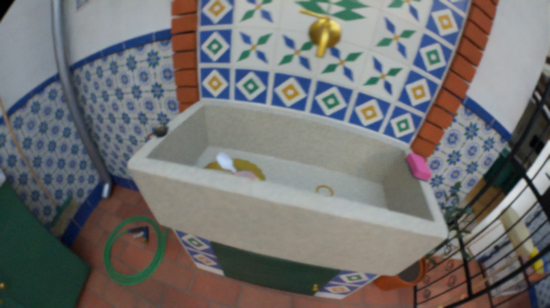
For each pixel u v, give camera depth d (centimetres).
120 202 113.0
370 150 64.3
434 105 47.8
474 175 65.0
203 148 70.2
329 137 63.8
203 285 91.8
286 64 50.7
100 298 67.6
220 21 40.3
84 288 66.2
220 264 78.4
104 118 72.7
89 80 52.4
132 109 68.8
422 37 33.7
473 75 33.5
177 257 98.6
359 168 71.2
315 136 64.5
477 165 60.8
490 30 18.5
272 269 70.8
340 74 50.4
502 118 41.1
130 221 104.3
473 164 61.3
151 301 78.3
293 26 40.9
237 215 41.4
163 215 48.7
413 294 96.8
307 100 59.2
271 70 52.8
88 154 82.5
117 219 103.7
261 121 63.2
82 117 66.1
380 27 35.9
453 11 22.2
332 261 50.9
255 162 71.3
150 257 94.2
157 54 49.2
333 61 47.6
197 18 38.6
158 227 106.3
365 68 47.1
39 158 43.5
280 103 61.5
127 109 68.7
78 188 83.5
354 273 67.4
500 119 41.9
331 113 61.2
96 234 91.5
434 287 106.4
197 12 37.6
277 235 44.8
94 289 69.1
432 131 54.0
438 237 36.1
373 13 33.1
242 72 54.1
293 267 66.0
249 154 74.0
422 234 36.2
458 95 41.0
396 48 39.4
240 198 36.8
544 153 50.6
